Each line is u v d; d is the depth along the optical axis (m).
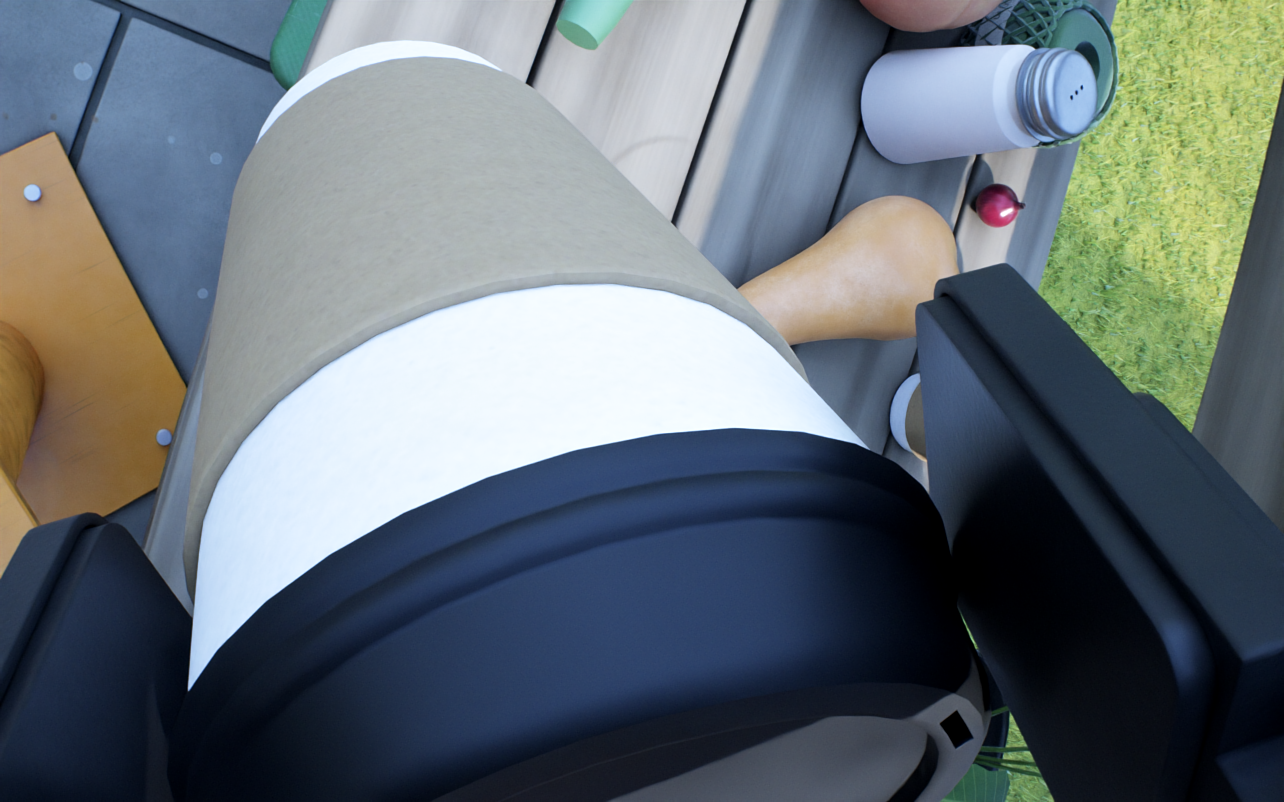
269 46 1.057
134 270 1.025
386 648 0.053
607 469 0.056
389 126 0.096
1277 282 0.455
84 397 1.008
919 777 0.077
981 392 0.062
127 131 0.995
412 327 0.070
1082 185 1.976
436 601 0.053
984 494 0.067
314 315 0.074
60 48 0.943
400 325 0.071
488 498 0.054
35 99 0.939
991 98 0.400
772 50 0.436
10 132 0.932
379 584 0.054
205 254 1.063
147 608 0.075
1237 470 0.450
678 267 0.081
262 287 0.083
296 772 0.053
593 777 0.059
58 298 0.977
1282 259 0.456
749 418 0.064
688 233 0.430
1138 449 0.051
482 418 0.061
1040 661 0.063
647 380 0.065
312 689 0.054
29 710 0.057
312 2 0.786
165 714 0.073
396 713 0.051
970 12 0.417
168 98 1.011
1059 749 0.063
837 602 0.057
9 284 0.948
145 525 1.076
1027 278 0.553
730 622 0.053
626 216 0.087
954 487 0.075
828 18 0.449
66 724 0.060
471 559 0.053
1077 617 0.054
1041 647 0.062
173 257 1.045
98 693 0.065
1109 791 0.055
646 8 0.400
